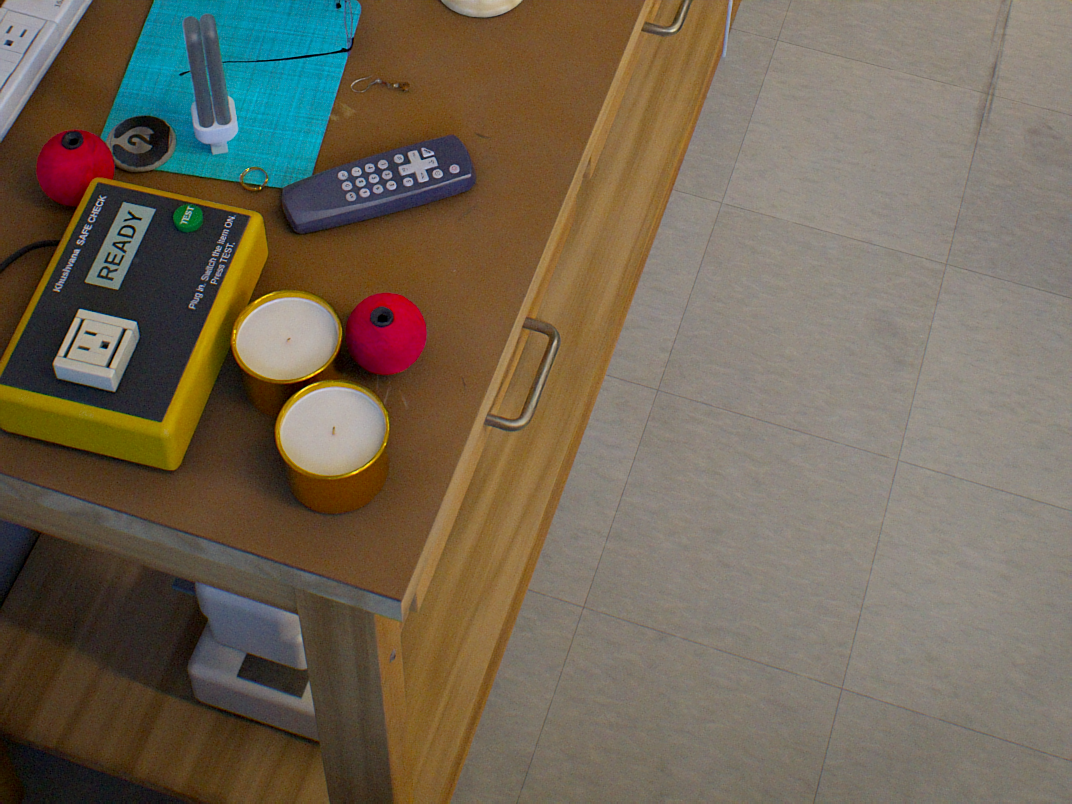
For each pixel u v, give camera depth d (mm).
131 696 2127
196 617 2185
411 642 2172
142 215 1552
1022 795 2249
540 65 1740
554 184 1658
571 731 2286
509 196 1650
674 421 2546
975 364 2609
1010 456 2523
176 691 2132
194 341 1481
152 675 2142
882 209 2765
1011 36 2972
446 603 2201
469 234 1625
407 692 2136
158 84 1716
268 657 1979
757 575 2414
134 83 1716
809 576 2414
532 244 1619
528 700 2309
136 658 2154
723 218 2750
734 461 2511
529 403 1652
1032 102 2892
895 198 2778
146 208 1556
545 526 2311
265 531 1453
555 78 1731
